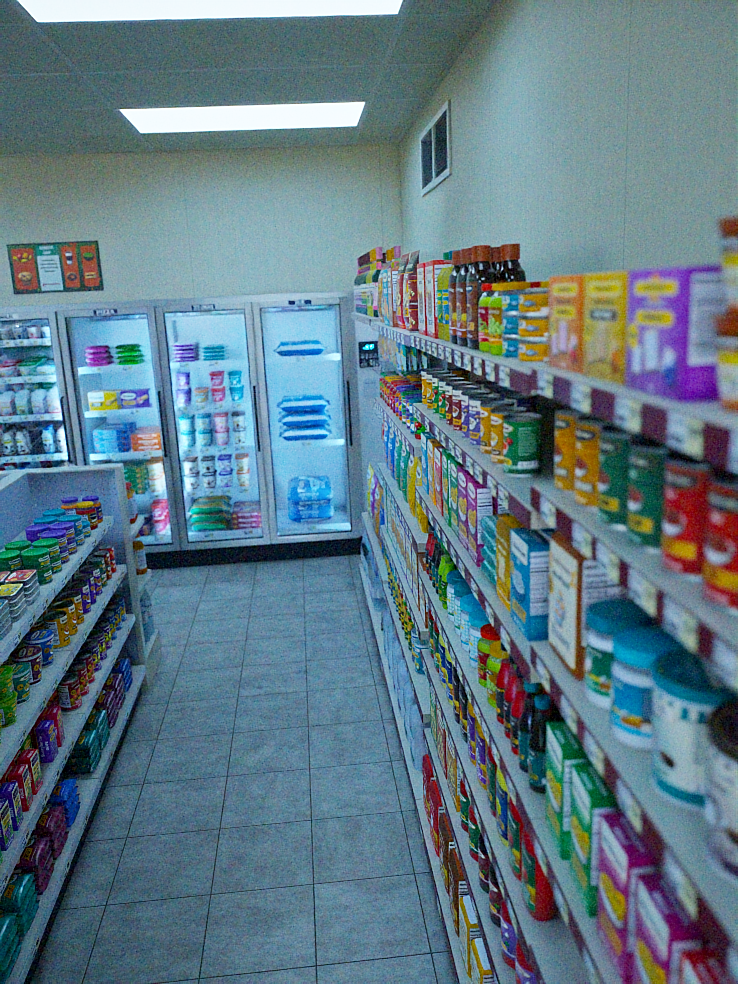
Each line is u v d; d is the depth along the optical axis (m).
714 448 0.640
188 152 4.942
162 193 4.985
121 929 2.375
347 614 4.622
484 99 2.870
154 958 2.264
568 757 1.172
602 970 1.017
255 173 5.004
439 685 2.314
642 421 0.772
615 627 0.999
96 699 2.983
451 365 3.472
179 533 5.512
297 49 3.046
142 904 2.470
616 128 1.753
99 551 3.466
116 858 2.680
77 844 2.584
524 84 2.390
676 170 1.497
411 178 4.657
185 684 3.873
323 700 3.657
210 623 4.588
